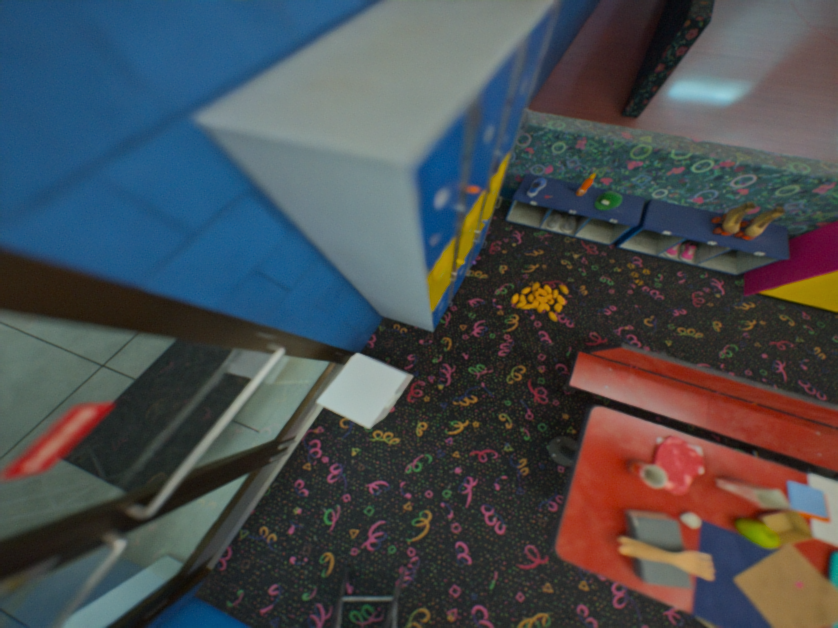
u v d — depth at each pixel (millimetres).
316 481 1705
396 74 572
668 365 1258
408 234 672
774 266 2138
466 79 559
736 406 1478
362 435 1821
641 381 1544
